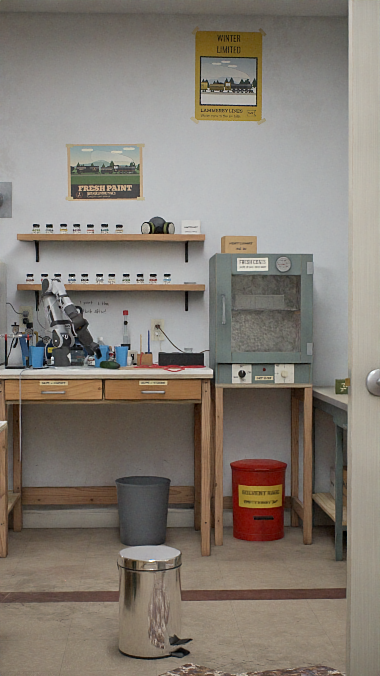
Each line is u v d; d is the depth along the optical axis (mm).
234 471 4982
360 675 2315
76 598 3906
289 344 5250
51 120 5195
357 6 2278
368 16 2281
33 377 4524
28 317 5192
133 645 3215
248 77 5234
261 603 3839
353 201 2287
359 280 2293
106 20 5195
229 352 4784
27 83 5185
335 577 4225
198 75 5222
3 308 5057
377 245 2295
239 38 5227
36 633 3467
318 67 5251
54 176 5202
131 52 5205
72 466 5241
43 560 4522
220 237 5248
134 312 5237
